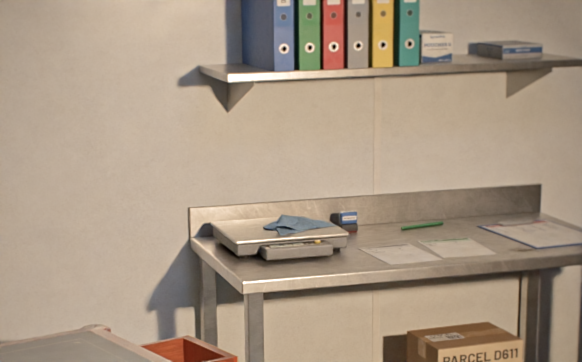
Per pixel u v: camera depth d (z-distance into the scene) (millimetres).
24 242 3657
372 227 3860
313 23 3411
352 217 3787
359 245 3634
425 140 3898
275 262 3457
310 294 3925
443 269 3403
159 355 3288
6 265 3660
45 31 3529
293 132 3784
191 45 3643
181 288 3813
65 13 3531
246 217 3793
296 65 3452
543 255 3482
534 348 4103
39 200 3639
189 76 3663
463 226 3852
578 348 4219
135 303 3787
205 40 3649
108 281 3750
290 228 3589
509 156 3984
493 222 3899
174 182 3728
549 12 3900
